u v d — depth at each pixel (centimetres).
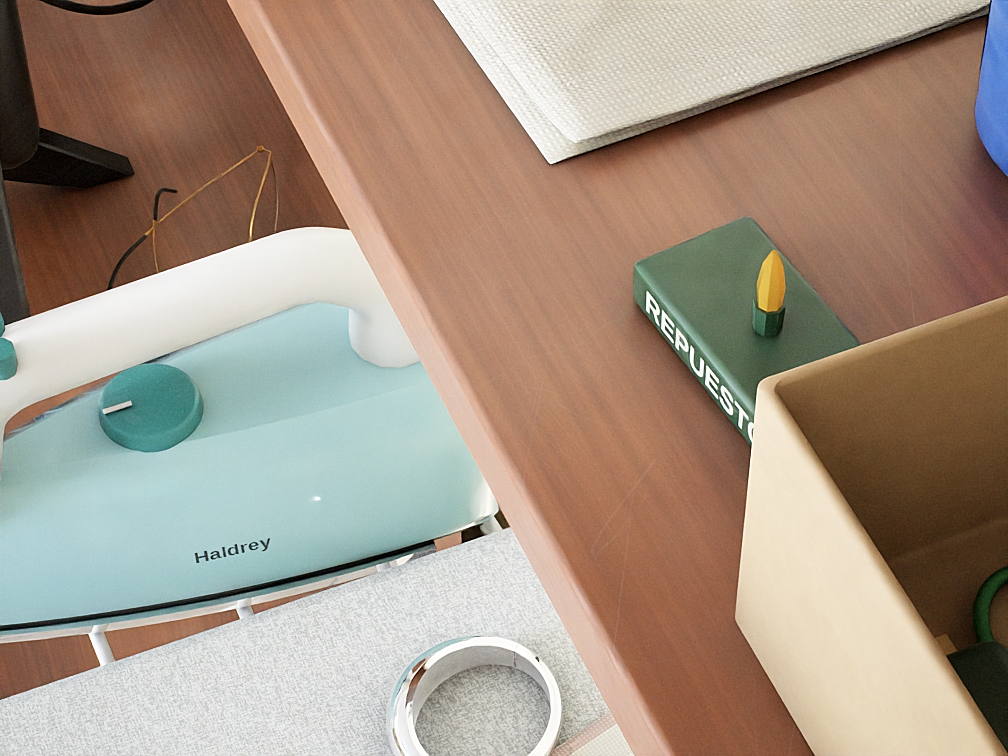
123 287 101.0
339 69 61.9
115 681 103.8
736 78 60.8
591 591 51.9
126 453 104.0
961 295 56.9
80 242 147.1
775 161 59.7
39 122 153.6
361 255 102.7
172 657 104.5
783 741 49.5
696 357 54.9
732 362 54.2
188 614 107.6
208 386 106.2
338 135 60.4
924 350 47.2
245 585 107.8
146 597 106.8
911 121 60.5
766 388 46.1
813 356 54.2
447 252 58.0
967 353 47.8
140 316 100.1
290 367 106.8
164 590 106.7
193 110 154.0
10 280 130.2
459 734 101.9
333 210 148.4
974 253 57.7
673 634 51.2
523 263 57.7
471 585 106.6
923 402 48.3
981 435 50.0
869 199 58.8
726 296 55.4
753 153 59.8
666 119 60.4
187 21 159.1
